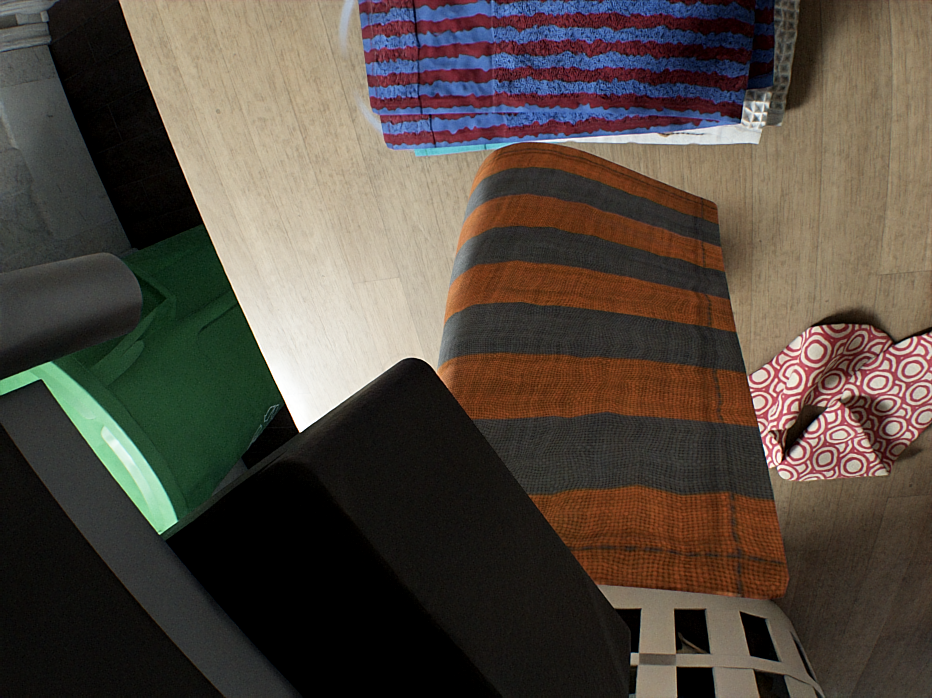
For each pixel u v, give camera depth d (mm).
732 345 119
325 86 333
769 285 333
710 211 192
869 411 358
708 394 102
